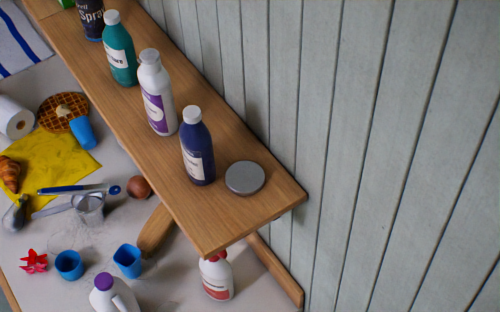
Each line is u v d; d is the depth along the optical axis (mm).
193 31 1431
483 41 674
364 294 1303
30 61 2300
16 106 2035
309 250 1462
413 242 1020
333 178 1166
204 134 1214
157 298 1733
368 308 1326
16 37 2383
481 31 670
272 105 1248
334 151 1109
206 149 1226
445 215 901
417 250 1021
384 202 1040
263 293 1734
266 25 1103
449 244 929
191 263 1795
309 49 1013
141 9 1663
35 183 1976
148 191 1894
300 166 1272
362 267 1245
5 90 2223
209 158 1253
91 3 1497
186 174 1338
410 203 971
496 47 662
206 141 1218
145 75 1276
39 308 1723
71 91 2210
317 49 991
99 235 1858
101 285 1517
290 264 1649
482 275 891
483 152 763
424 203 935
